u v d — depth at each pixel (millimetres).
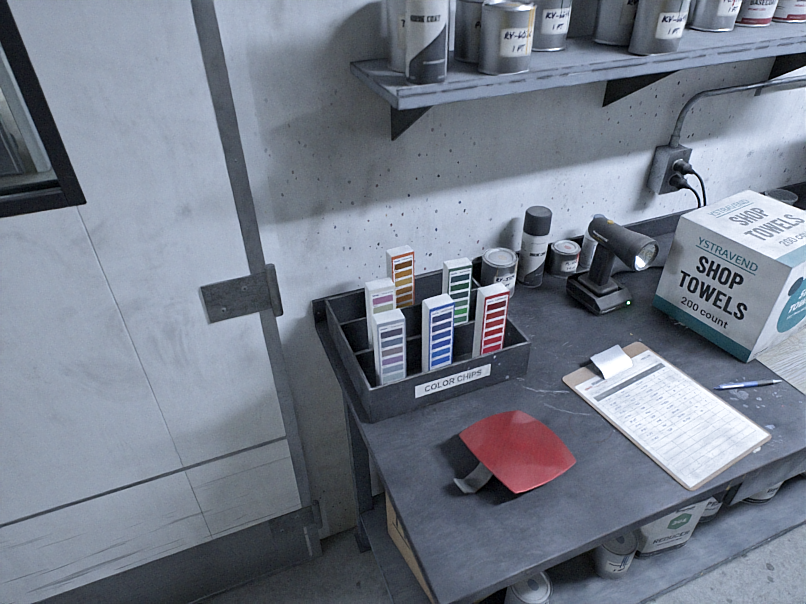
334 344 1223
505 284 1317
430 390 1048
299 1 914
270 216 1108
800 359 1161
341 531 1830
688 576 1496
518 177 1290
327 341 1231
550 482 931
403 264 1150
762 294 1075
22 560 1283
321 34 955
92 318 1018
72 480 1208
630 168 1410
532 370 1148
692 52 979
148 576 1484
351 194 1149
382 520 1642
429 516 883
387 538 1597
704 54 992
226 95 891
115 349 1071
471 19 933
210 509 1431
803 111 1540
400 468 958
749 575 1694
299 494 1534
